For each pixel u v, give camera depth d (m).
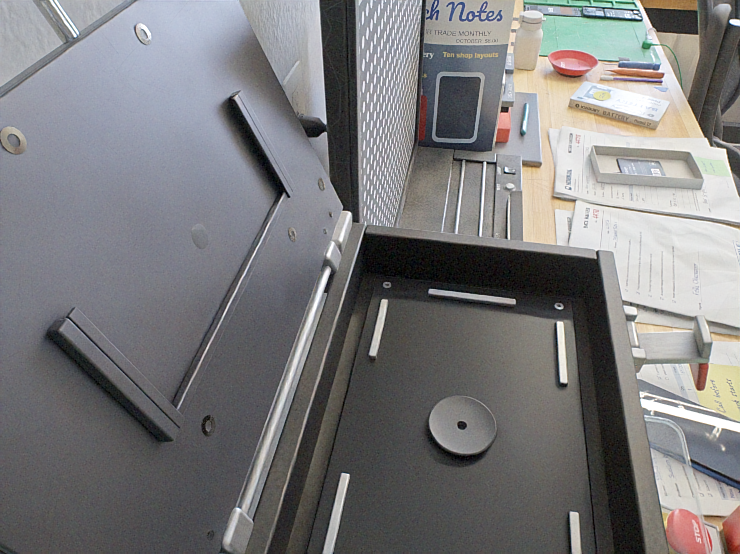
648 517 0.259
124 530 0.197
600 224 0.841
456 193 0.887
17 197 0.180
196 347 0.245
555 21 1.444
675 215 0.870
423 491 0.299
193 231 0.255
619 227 0.835
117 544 0.193
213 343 0.249
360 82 0.429
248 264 0.283
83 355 0.186
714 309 0.712
